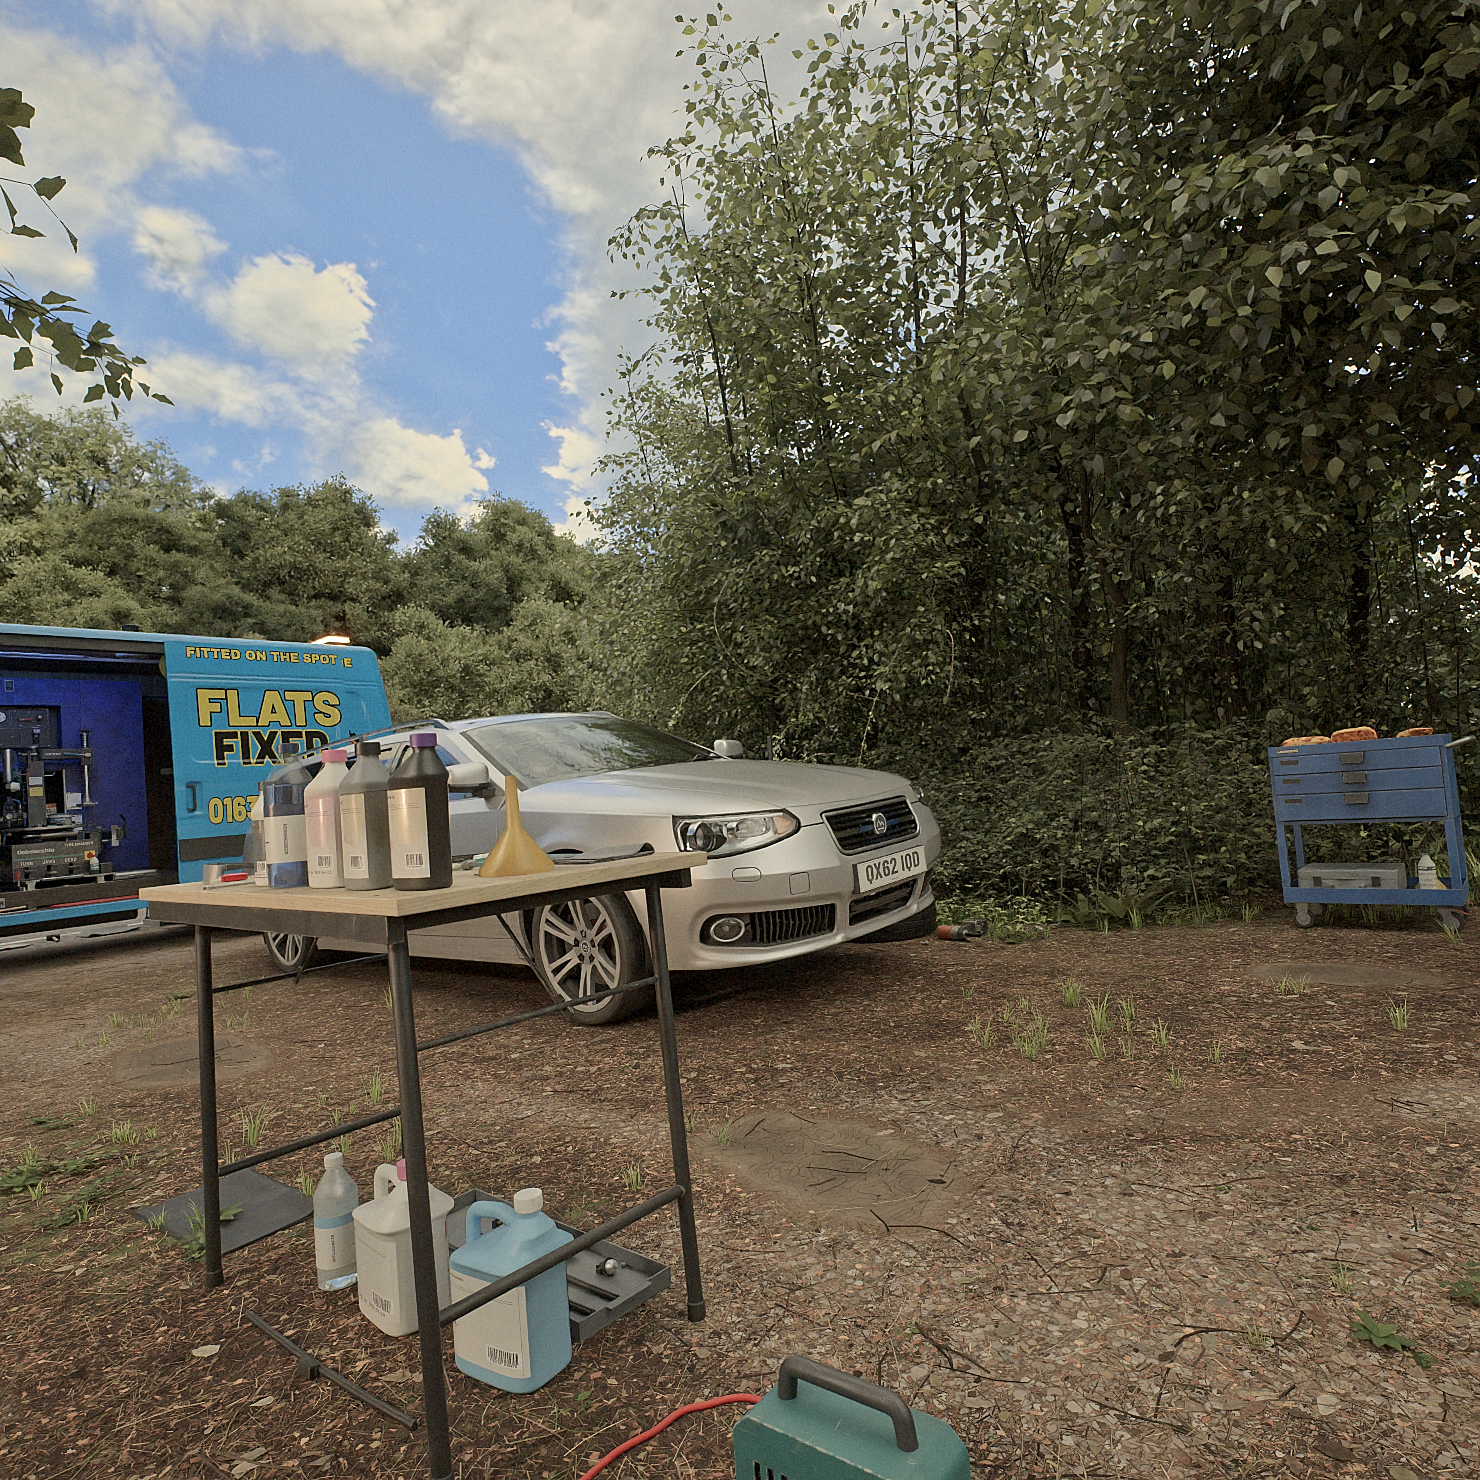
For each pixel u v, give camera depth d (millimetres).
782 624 8073
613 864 1528
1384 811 4358
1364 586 6714
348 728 8446
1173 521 5929
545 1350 1476
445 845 1323
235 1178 2410
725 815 3523
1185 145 5713
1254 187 4500
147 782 8913
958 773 7535
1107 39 6835
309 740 8175
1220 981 3693
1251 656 6971
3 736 7603
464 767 4200
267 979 1990
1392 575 6163
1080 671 7337
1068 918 5176
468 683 43923
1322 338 4918
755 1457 1107
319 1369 1548
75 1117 3026
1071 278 6968
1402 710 7100
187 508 43464
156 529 36957
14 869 6944
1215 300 4704
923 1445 1042
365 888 1384
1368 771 4397
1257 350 5279
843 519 7136
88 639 7156
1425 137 4113
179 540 38342
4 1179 2501
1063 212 5735
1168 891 5274
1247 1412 1292
